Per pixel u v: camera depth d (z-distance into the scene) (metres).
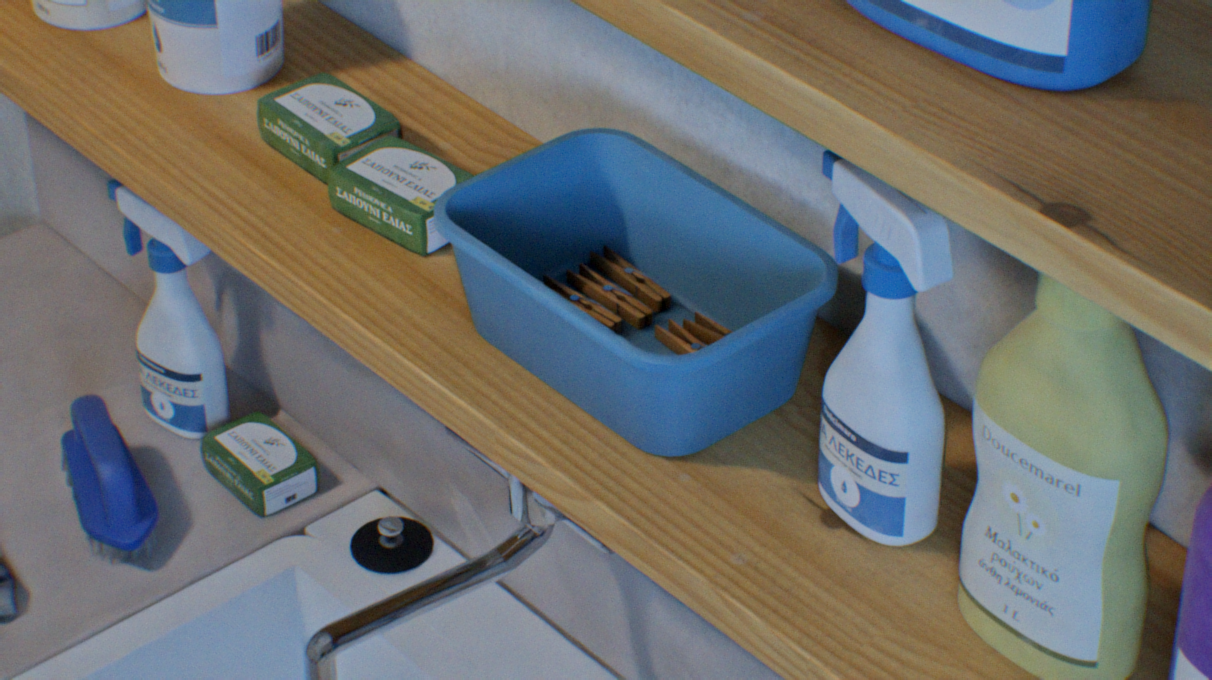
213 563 2.330
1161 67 1.404
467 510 2.305
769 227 1.776
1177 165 1.333
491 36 2.021
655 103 1.901
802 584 1.642
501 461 1.772
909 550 1.666
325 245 1.918
